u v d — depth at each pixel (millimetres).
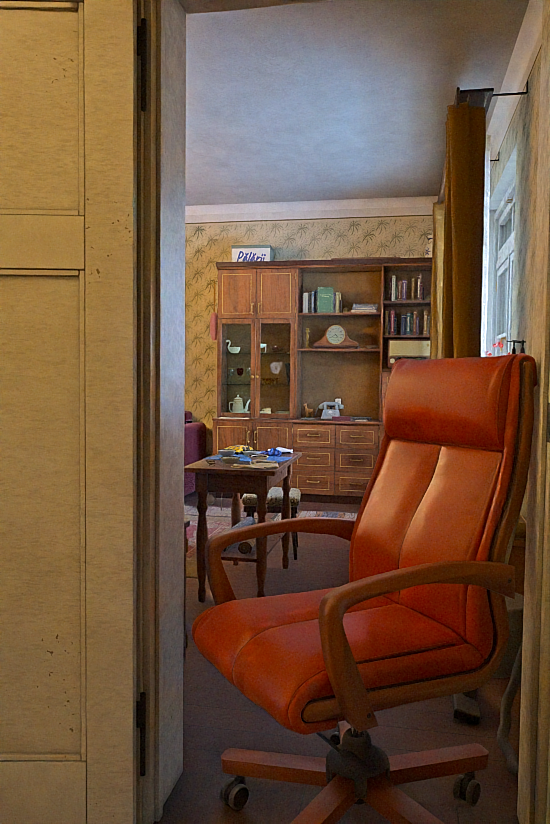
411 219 6172
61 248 1531
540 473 1484
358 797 1593
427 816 1502
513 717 2250
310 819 1505
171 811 1744
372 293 6258
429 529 1642
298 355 6211
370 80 3722
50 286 1548
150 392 1618
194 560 4106
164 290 1692
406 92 3872
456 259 3381
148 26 1573
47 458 1569
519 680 2102
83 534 1571
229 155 5010
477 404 1598
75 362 1558
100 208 1527
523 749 1675
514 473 1561
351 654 1282
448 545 1576
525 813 1631
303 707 1288
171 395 1759
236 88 3845
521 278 3403
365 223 6254
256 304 6176
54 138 1531
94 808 1601
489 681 2517
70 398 1563
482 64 3518
